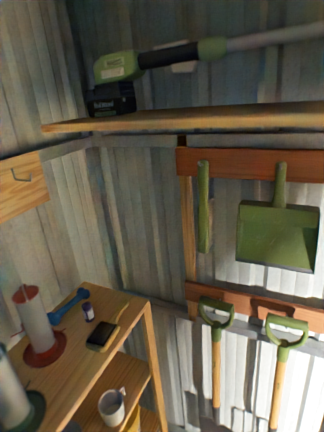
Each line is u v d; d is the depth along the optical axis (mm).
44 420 587
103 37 881
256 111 499
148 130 957
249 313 981
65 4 848
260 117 432
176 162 874
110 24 854
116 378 1022
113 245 1214
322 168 698
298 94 711
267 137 745
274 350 1074
